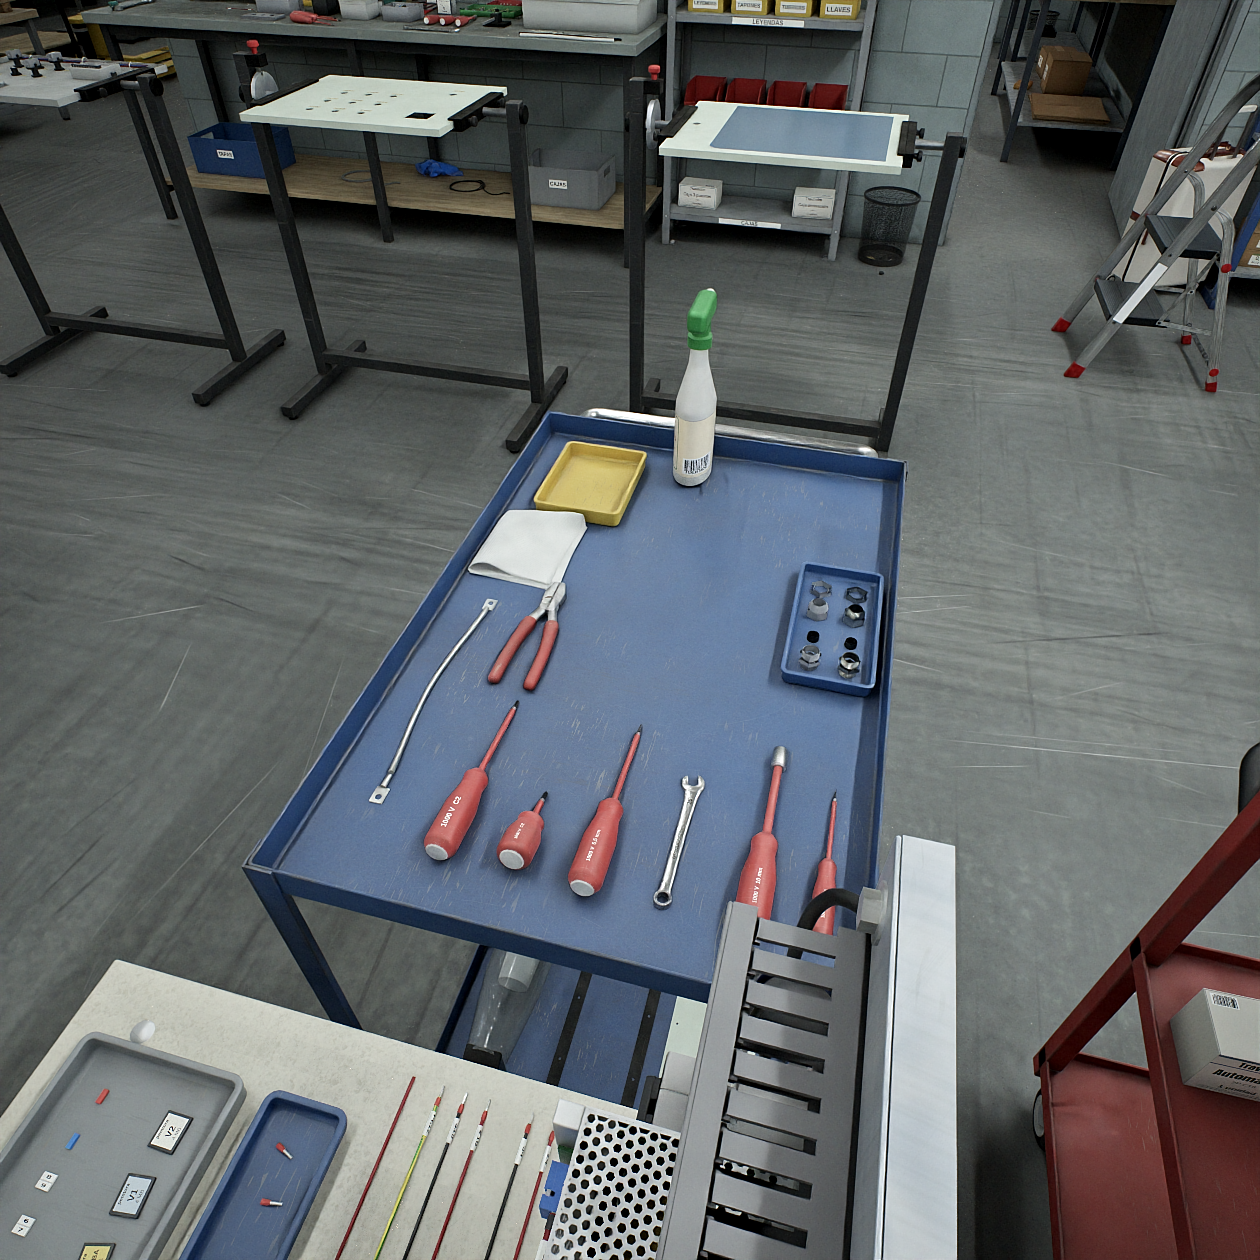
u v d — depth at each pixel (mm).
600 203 4150
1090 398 3208
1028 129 5916
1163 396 3222
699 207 4267
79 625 2293
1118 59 5871
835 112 2436
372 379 3286
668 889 781
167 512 2661
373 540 2565
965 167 5278
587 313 3725
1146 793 1918
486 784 857
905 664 2204
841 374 3334
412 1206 578
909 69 3868
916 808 1886
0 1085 1469
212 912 1700
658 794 864
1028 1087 1475
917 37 3783
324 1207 577
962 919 1698
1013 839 1830
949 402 3181
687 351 3469
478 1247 561
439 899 779
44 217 4556
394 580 2433
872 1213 222
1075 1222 1199
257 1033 659
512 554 1124
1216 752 2003
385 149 4707
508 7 3952
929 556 2523
